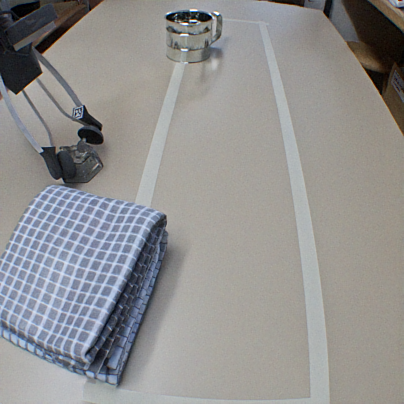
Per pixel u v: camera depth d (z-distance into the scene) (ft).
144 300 1.061
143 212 1.040
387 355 0.951
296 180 1.489
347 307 1.085
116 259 0.920
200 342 1.001
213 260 1.205
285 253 1.234
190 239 1.261
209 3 3.256
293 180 1.488
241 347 0.993
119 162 1.522
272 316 1.067
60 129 1.681
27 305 0.836
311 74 2.200
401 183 1.516
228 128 1.718
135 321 1.010
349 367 0.935
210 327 1.037
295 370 0.939
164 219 1.106
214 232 1.287
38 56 1.224
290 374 0.931
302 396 0.878
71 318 0.808
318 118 1.831
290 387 0.901
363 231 1.311
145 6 3.153
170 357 0.963
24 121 1.735
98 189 1.408
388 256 1.229
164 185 1.437
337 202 1.413
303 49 2.503
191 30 2.008
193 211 1.350
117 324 0.856
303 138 1.697
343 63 2.399
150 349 0.976
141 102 1.856
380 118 1.898
